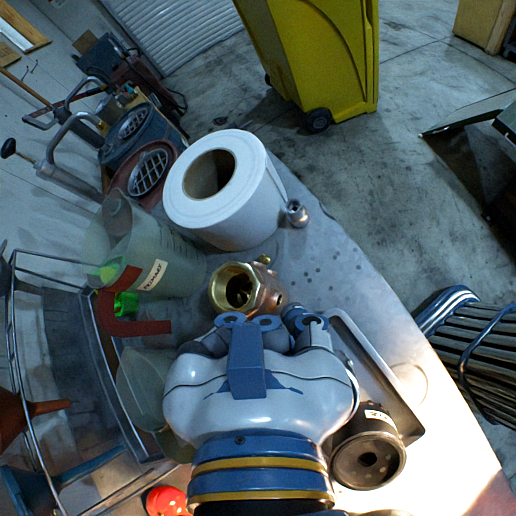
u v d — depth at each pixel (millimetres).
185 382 102
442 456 187
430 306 891
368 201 1219
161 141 639
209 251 368
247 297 261
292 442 67
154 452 302
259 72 1841
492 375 331
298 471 56
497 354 351
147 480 293
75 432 253
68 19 1124
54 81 780
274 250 335
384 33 1573
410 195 1151
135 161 685
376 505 190
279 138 1513
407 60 1396
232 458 59
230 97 1833
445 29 1376
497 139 1019
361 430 165
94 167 874
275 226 333
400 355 250
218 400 87
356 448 160
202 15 1945
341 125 1397
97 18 1323
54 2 873
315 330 157
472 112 824
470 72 1182
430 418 212
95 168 879
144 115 767
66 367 327
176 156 588
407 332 254
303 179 1372
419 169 1166
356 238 1192
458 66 1231
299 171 1395
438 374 226
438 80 1260
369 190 1232
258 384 83
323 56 901
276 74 1225
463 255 983
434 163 1143
